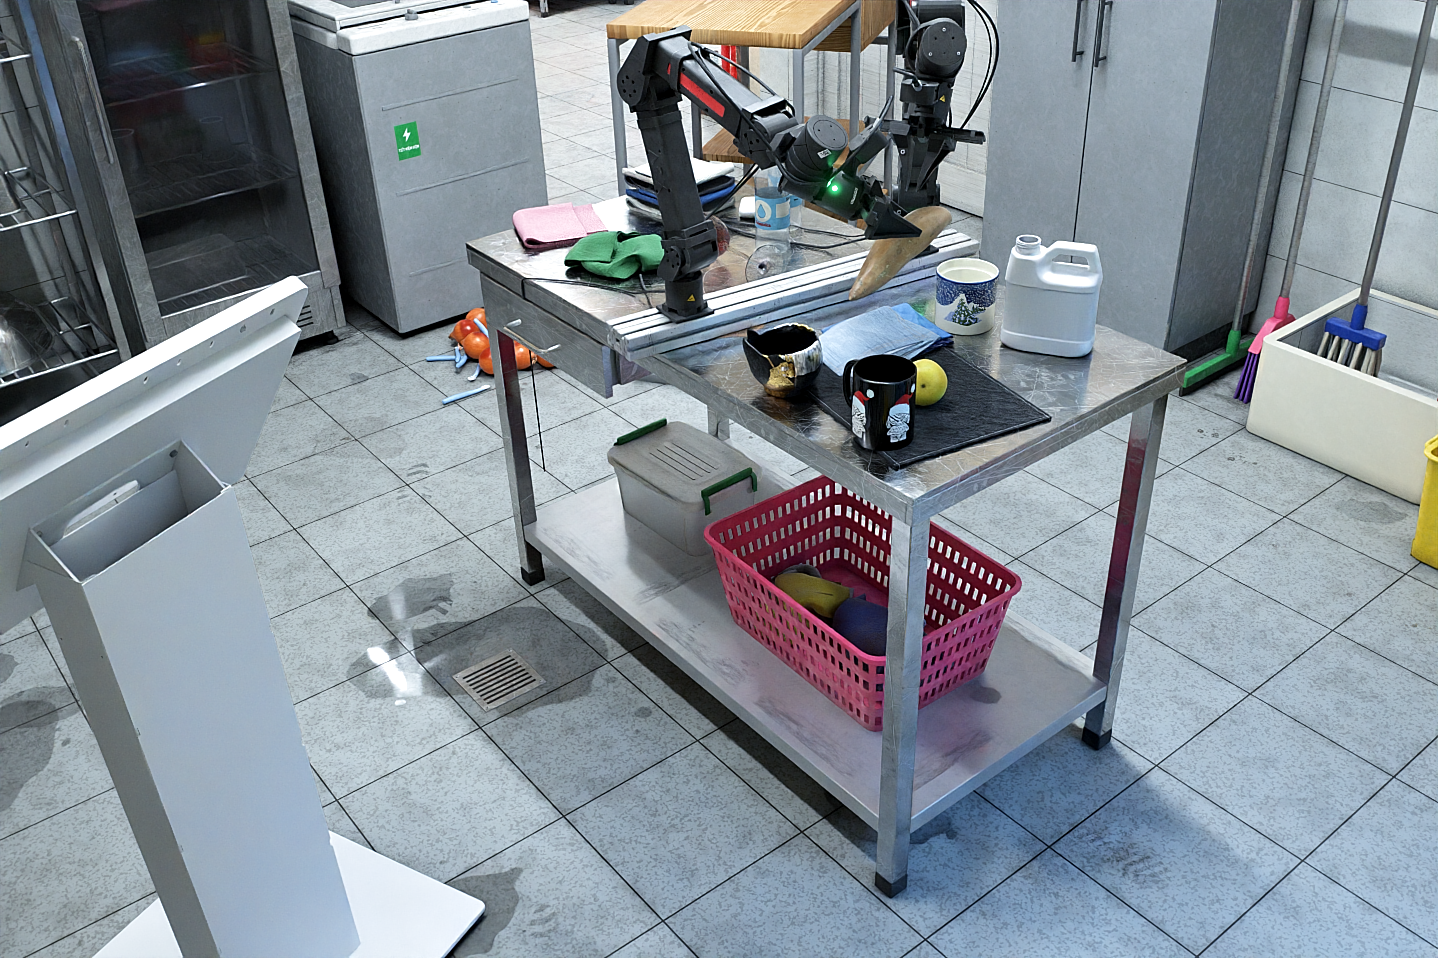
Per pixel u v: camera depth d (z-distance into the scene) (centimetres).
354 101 362.7
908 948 208.3
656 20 322.9
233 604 167.4
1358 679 258.0
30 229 377.6
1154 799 233.3
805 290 219.2
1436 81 319.6
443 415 360.2
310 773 188.5
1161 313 355.1
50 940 213.8
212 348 158.4
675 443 282.7
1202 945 206.6
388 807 237.5
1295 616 275.3
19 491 138.0
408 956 207.0
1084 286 197.9
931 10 183.2
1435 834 223.7
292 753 184.1
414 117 371.4
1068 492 318.2
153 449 158.4
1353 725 247.2
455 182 388.0
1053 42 351.0
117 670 153.1
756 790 238.5
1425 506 282.9
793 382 192.5
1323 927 208.5
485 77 380.1
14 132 364.5
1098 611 279.1
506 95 386.7
